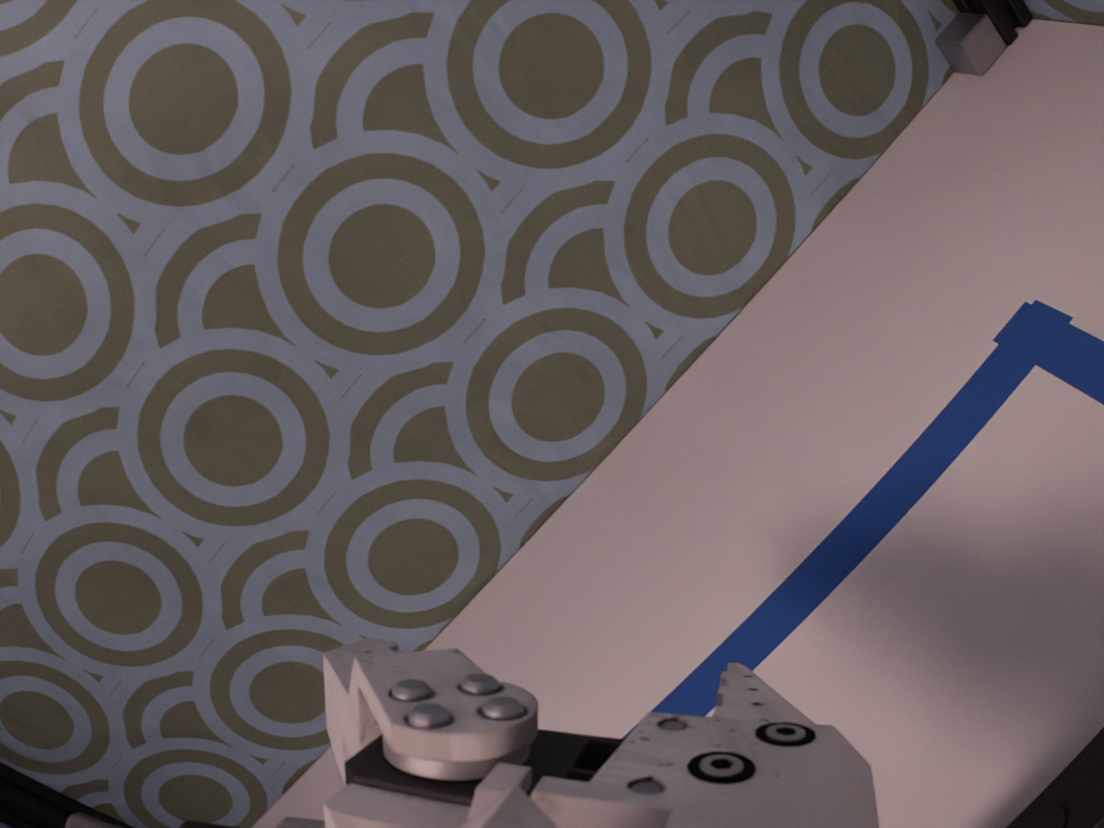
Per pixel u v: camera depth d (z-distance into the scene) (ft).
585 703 1.333
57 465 1.400
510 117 1.377
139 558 1.518
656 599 1.357
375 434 1.547
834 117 1.524
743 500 1.341
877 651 1.004
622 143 1.445
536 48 1.339
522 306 1.522
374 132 1.329
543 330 1.551
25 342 1.297
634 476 1.589
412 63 1.298
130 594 1.543
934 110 1.526
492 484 1.655
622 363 1.621
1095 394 0.953
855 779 0.329
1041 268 1.128
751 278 1.619
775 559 1.221
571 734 0.395
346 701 0.464
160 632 1.594
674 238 1.544
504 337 1.537
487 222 1.442
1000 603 0.911
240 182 1.302
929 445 1.123
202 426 1.451
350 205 1.368
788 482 1.290
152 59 1.179
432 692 0.385
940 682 0.913
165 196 1.275
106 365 1.357
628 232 1.516
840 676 1.023
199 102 1.230
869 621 1.039
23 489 1.397
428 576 1.703
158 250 1.307
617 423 1.672
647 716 0.386
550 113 1.391
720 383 1.558
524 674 1.487
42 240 1.240
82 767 1.680
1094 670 0.774
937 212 1.368
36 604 1.494
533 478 1.673
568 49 1.352
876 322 1.339
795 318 1.502
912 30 1.486
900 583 1.036
